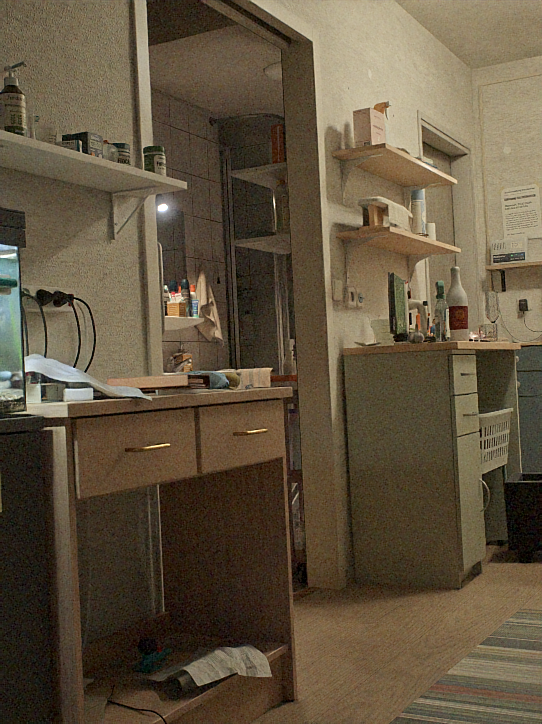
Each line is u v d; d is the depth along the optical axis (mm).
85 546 2266
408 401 3493
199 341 5782
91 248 2345
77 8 2345
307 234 3544
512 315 5331
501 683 2364
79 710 1632
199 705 2010
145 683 2074
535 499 3785
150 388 2075
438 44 4919
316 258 3527
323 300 3515
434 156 5163
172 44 4234
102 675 2146
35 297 2115
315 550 3536
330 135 3653
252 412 2197
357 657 2652
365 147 3586
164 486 2497
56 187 2242
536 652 2603
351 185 3808
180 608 2476
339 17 3790
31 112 2180
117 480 1744
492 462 3888
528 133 5284
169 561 2491
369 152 3614
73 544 1640
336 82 3730
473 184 5316
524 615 2992
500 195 5358
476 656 2594
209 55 4983
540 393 5044
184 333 5640
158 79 5338
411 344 3485
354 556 3597
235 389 2327
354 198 3829
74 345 2269
